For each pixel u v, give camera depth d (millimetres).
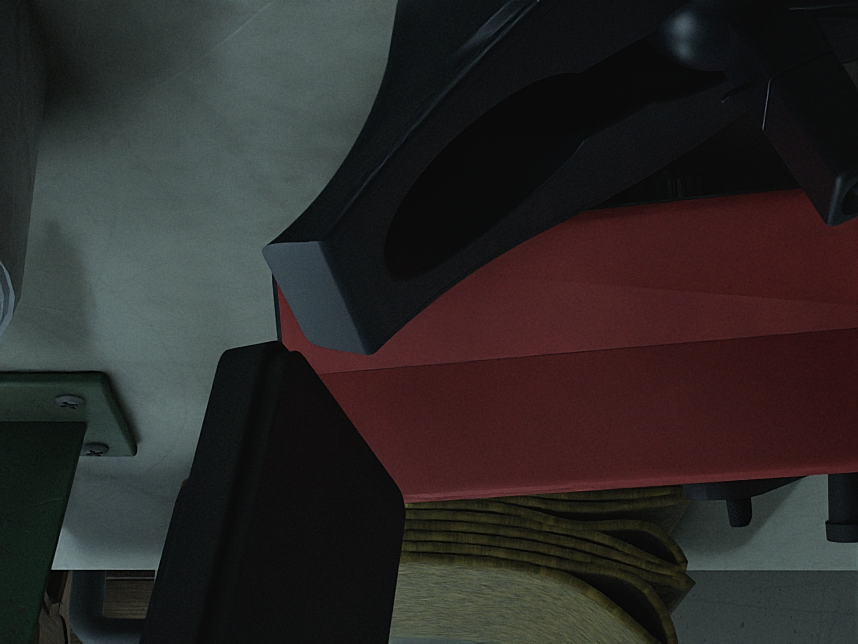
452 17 165
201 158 300
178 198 315
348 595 149
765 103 179
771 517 532
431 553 466
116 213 321
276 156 300
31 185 252
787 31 176
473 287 266
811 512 527
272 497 138
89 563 583
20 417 422
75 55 267
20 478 418
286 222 326
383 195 166
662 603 462
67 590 1869
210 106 283
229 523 133
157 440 454
